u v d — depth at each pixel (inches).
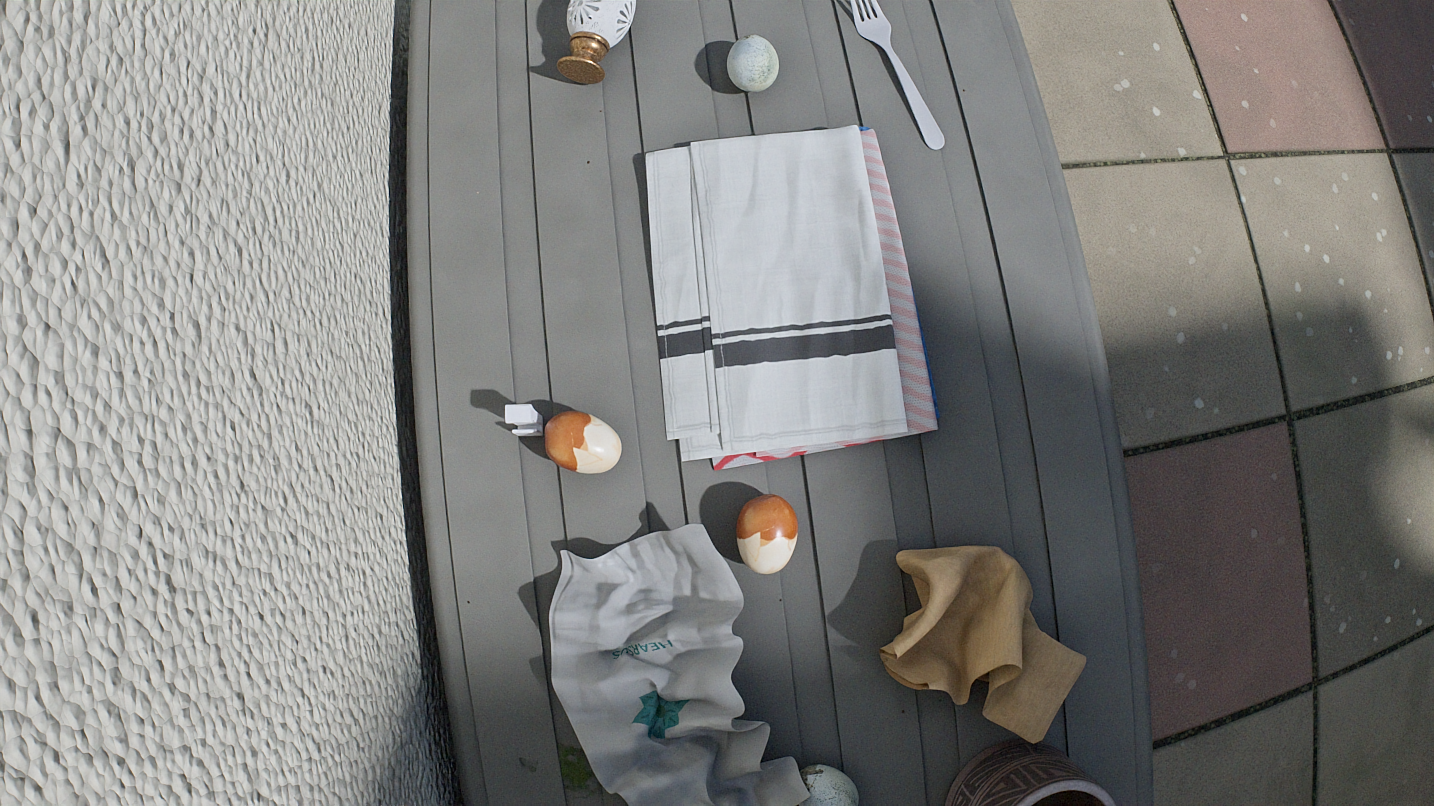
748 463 24.82
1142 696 23.21
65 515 10.29
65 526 10.24
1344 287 48.96
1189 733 42.88
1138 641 23.63
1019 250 26.37
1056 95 51.98
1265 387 47.50
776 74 26.76
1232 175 50.93
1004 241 26.44
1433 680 42.21
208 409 15.40
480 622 23.99
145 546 12.36
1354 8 54.44
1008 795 19.52
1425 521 45.00
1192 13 53.69
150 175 13.84
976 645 22.10
